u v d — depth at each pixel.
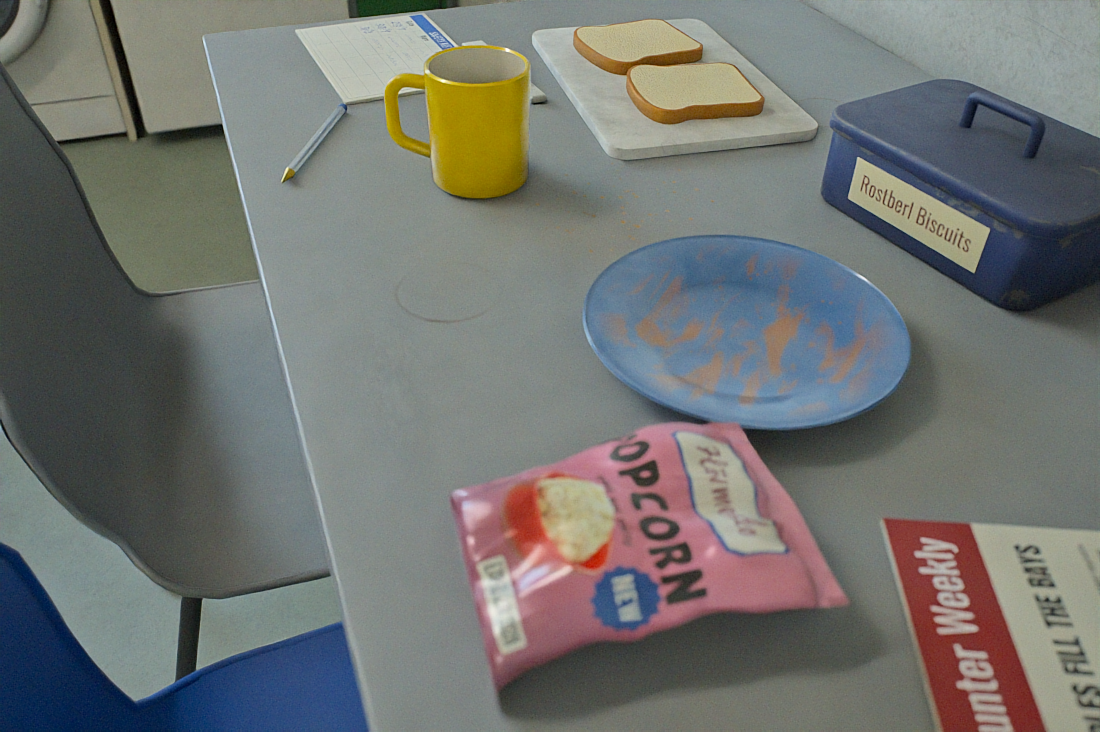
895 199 0.682
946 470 0.516
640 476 0.446
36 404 0.733
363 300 0.634
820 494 0.500
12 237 0.804
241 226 2.112
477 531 0.425
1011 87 0.898
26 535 1.402
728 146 0.819
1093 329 0.621
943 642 0.423
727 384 0.563
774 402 0.543
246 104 0.881
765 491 0.466
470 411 0.548
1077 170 0.639
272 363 1.020
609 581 0.400
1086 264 0.633
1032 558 0.462
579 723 0.395
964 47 0.943
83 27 2.264
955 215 0.641
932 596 0.443
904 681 0.413
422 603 0.441
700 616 0.438
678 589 0.406
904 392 0.567
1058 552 0.465
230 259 2.004
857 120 0.698
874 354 0.572
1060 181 0.626
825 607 0.443
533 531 0.423
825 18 1.096
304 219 0.717
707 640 0.428
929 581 0.449
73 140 2.437
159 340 1.011
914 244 0.680
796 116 0.853
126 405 0.917
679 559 0.414
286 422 0.954
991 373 0.583
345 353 0.588
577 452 0.522
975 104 0.678
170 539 0.799
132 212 2.153
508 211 0.731
